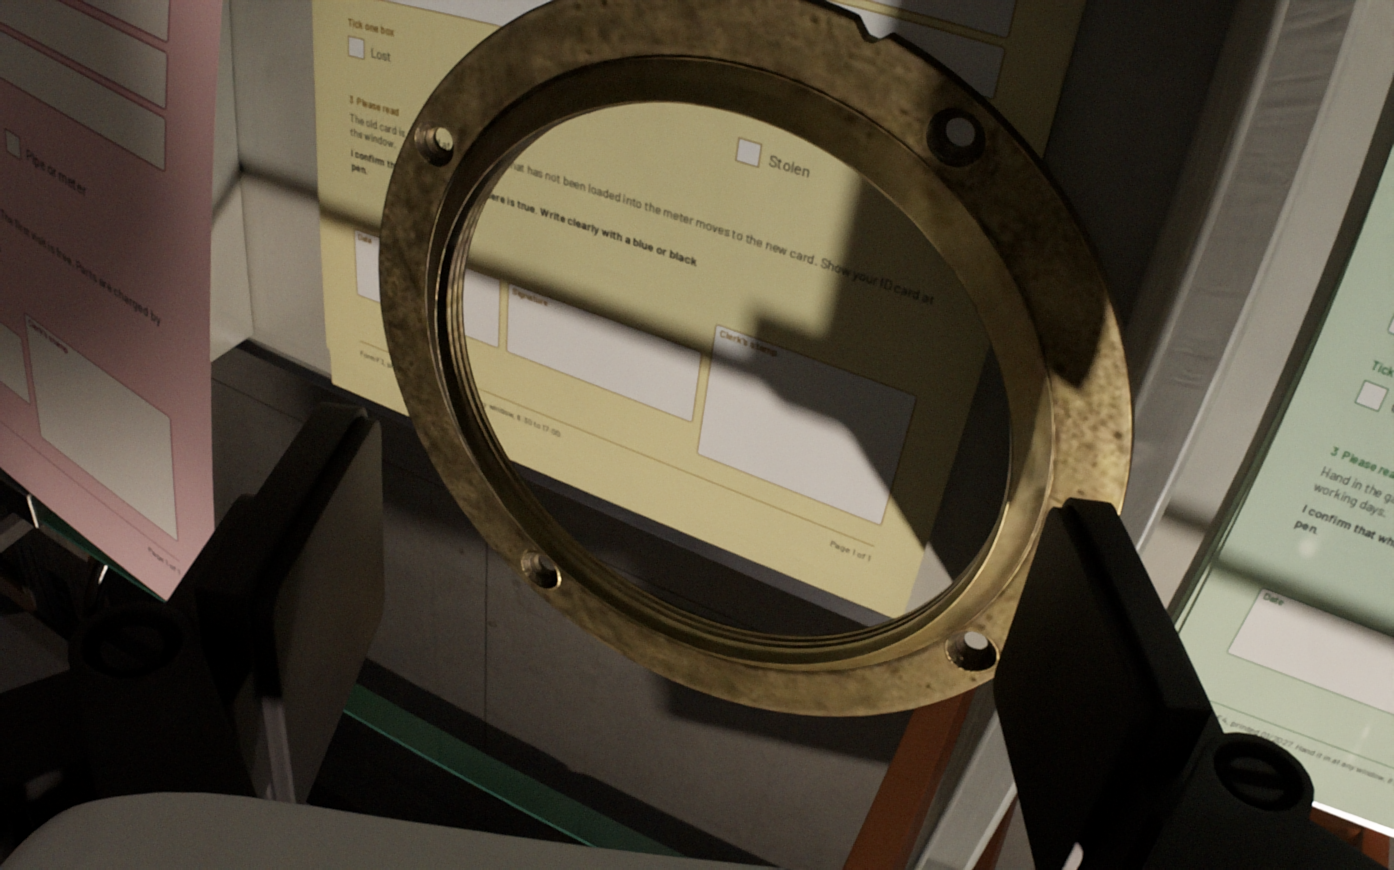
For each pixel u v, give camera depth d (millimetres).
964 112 133
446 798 2056
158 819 69
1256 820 88
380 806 2209
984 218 138
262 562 102
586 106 152
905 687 184
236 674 99
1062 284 138
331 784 2266
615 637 211
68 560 1903
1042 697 125
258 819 70
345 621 126
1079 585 119
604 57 151
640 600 203
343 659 126
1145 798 98
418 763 2035
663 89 146
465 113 166
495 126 164
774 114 140
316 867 67
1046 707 124
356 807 1598
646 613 201
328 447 121
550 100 156
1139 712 100
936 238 139
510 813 1974
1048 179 132
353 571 127
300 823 71
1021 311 141
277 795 111
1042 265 138
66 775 86
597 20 148
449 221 174
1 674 1469
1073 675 117
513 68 158
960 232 139
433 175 175
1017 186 134
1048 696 124
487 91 162
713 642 196
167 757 82
